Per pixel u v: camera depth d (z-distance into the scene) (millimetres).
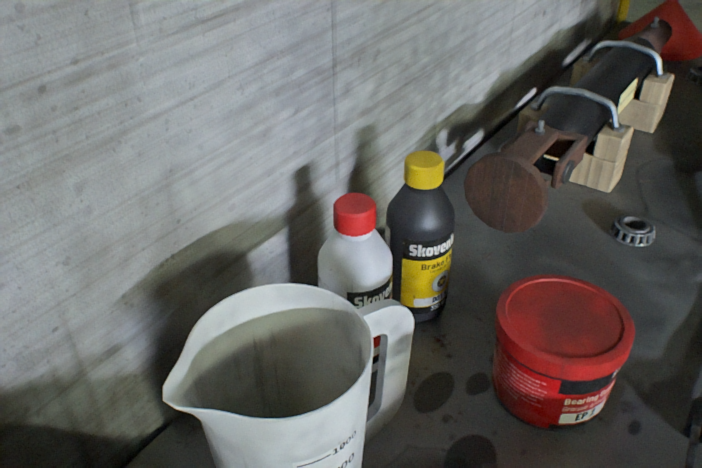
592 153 819
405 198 581
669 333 628
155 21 416
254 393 482
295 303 447
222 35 467
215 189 516
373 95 662
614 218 781
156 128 446
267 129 543
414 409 561
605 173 812
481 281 693
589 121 779
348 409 374
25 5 345
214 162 504
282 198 594
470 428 544
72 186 407
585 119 773
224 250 551
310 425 359
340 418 372
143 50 416
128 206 449
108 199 433
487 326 639
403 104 720
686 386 576
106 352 479
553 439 535
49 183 393
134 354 504
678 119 982
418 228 578
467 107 867
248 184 547
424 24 698
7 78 350
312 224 650
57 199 401
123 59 406
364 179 706
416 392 575
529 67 1011
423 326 641
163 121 449
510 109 1005
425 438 537
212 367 435
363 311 427
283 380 486
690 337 623
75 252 426
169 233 490
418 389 578
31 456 454
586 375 491
